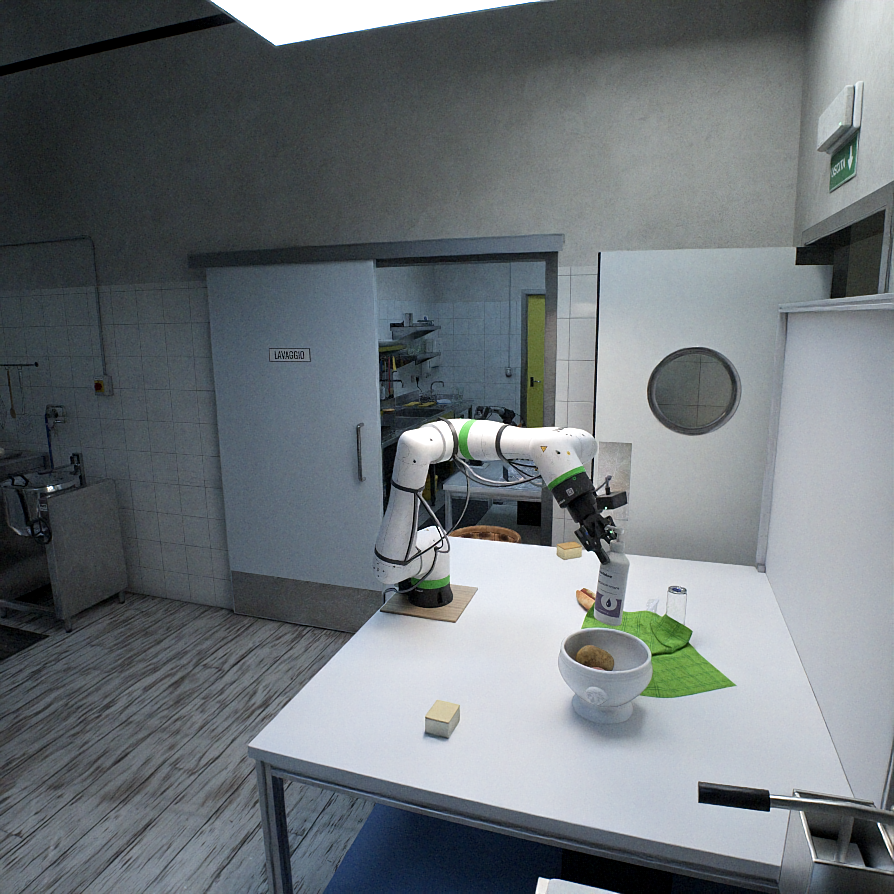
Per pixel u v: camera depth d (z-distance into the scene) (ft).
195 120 11.150
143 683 10.291
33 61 12.032
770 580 7.422
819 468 5.541
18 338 13.497
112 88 11.571
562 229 9.563
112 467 13.312
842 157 6.304
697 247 9.024
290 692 10.067
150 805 7.614
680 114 8.757
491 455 6.091
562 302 9.771
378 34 9.853
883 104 5.165
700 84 8.604
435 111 9.812
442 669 5.732
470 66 9.517
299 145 10.624
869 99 5.524
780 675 5.510
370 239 10.548
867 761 3.868
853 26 5.998
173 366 12.306
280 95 10.559
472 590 7.334
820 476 5.493
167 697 9.907
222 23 10.637
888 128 5.045
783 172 8.496
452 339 25.882
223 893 6.396
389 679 5.577
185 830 7.233
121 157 11.789
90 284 12.585
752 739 4.669
